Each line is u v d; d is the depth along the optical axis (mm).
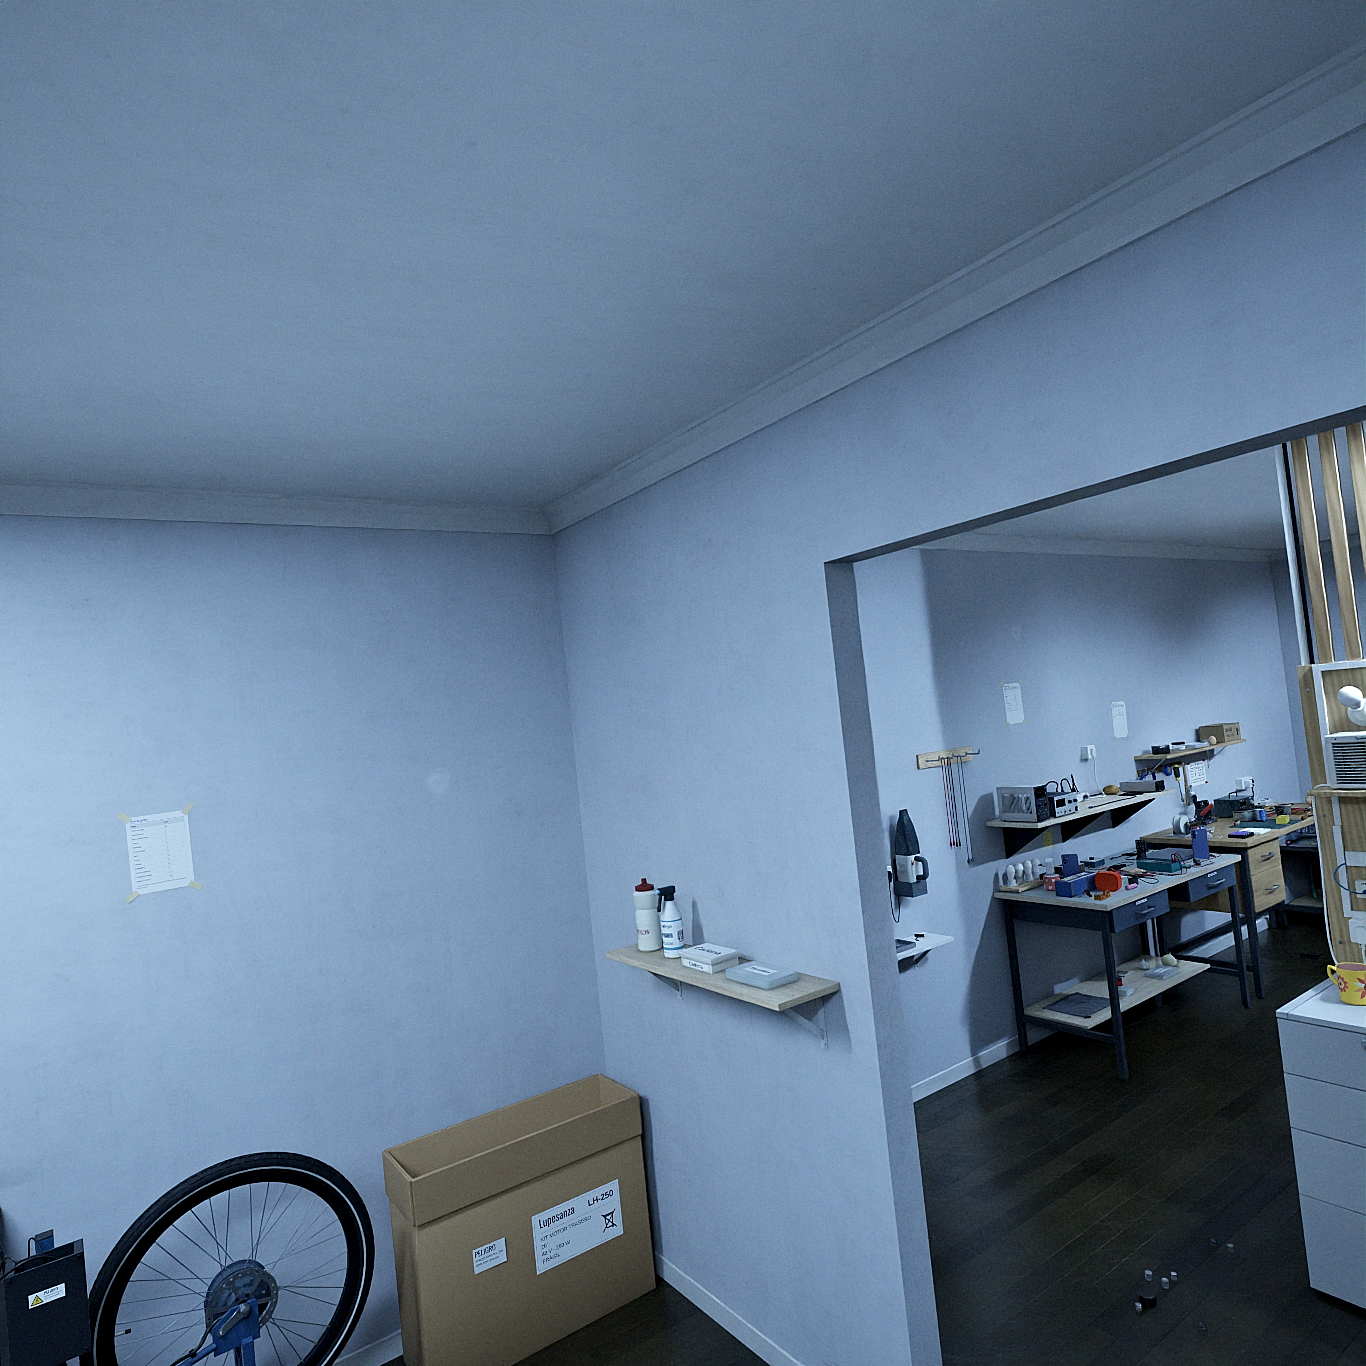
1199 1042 4371
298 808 2692
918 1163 2153
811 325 1877
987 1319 2605
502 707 3093
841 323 1883
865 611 4159
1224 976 5257
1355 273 1260
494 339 1788
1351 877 2813
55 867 2343
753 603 2370
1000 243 1614
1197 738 5816
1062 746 4955
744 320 1820
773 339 1928
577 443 2487
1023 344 1684
